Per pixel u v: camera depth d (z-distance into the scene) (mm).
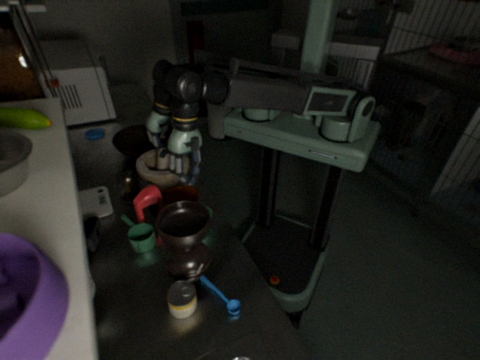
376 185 2771
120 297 897
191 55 4362
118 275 951
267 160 1691
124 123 1679
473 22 2425
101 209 1143
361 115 1099
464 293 1987
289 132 1242
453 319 1860
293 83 935
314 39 1151
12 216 472
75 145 1502
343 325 1800
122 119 1713
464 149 2160
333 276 2040
